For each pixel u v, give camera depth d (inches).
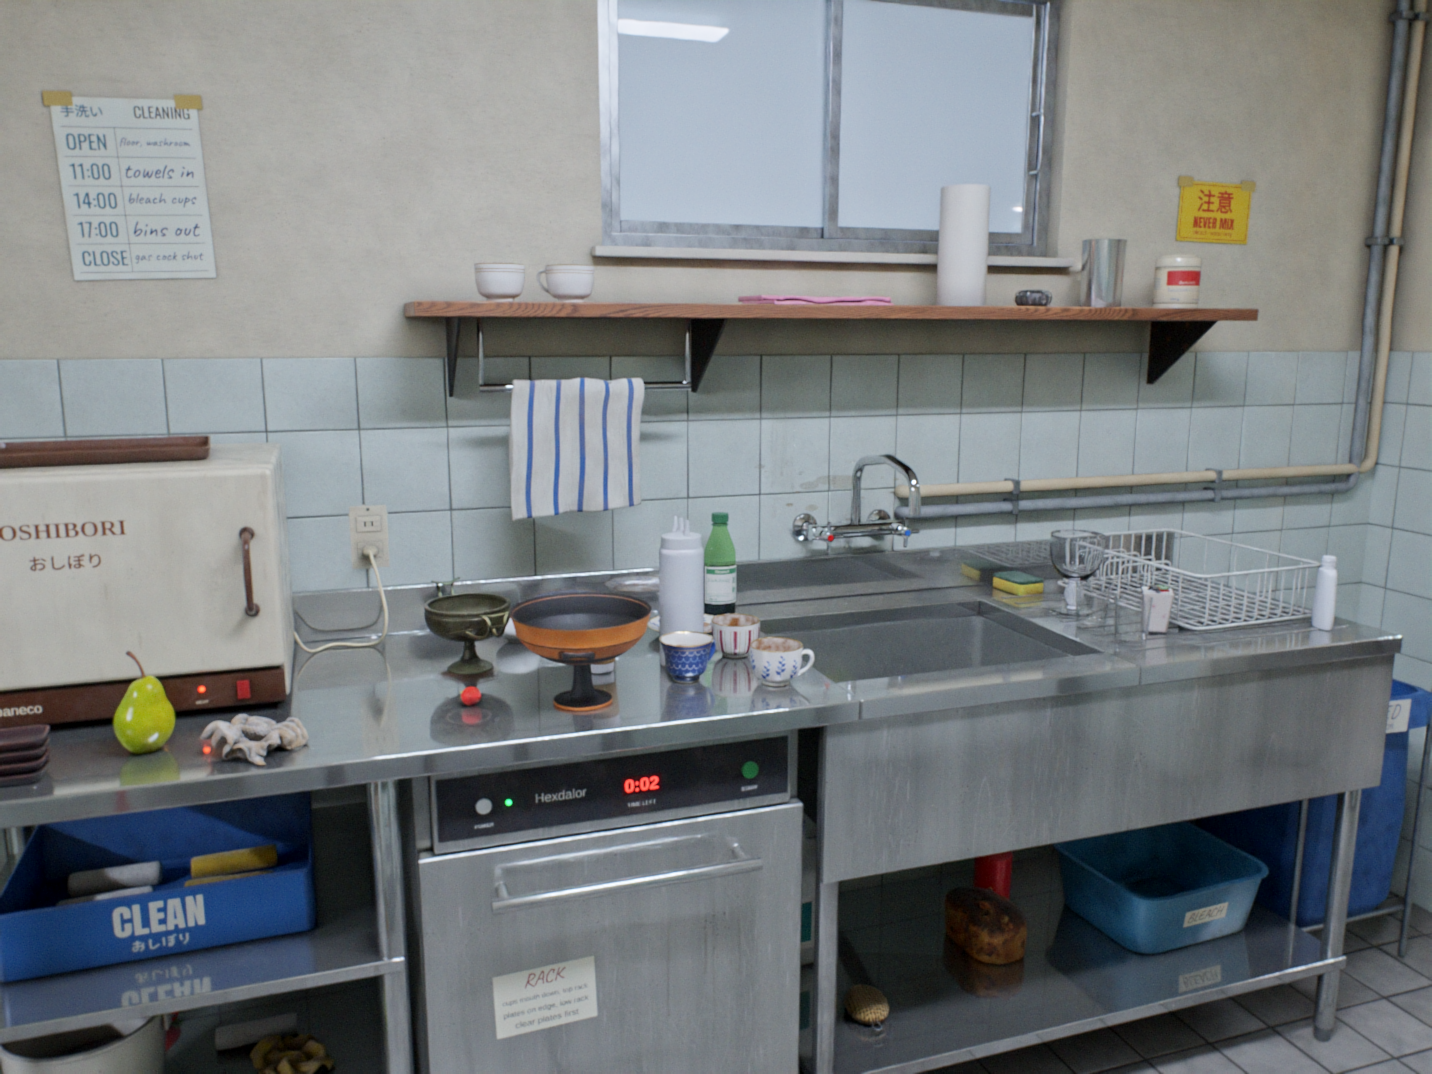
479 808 61.01
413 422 78.44
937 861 70.62
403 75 74.44
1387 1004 92.27
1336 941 85.56
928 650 89.76
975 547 94.64
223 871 68.97
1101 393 97.28
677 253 81.54
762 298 77.60
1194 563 104.07
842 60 86.68
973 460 94.16
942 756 69.33
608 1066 66.71
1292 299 102.63
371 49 73.52
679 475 85.70
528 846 62.56
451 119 75.91
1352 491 109.07
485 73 76.12
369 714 63.40
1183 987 82.06
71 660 59.46
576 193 79.54
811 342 87.55
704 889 66.77
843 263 87.28
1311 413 105.60
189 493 59.94
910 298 89.73
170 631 60.83
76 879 66.54
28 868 64.93
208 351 73.46
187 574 60.61
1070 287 94.52
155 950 60.46
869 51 87.28
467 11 75.05
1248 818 97.99
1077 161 92.61
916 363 90.78
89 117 68.87
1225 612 84.06
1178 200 96.59
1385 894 97.61
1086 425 97.35
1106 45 91.60
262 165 72.59
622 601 67.92
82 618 59.27
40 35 67.38
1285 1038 87.89
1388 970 97.13
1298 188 100.64
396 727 61.37
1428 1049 86.61
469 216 77.41
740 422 86.61
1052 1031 77.33
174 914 60.48
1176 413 100.34
